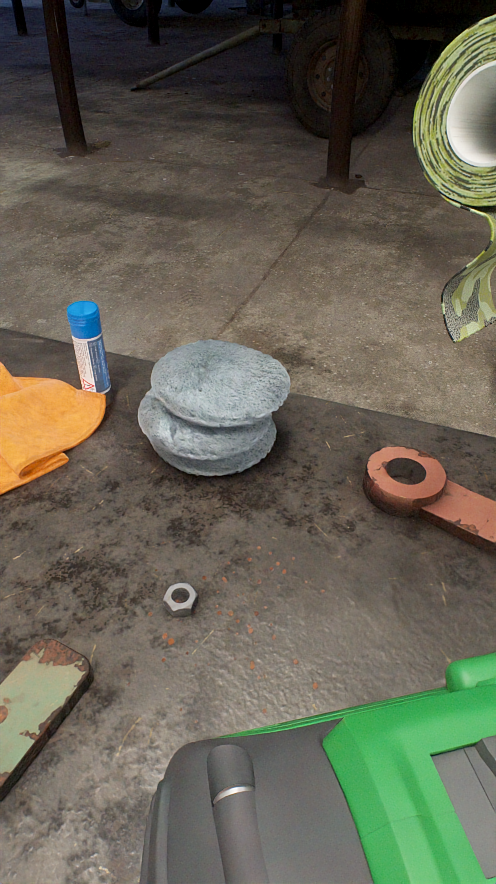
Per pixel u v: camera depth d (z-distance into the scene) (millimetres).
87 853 278
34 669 334
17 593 386
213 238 3011
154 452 491
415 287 2614
